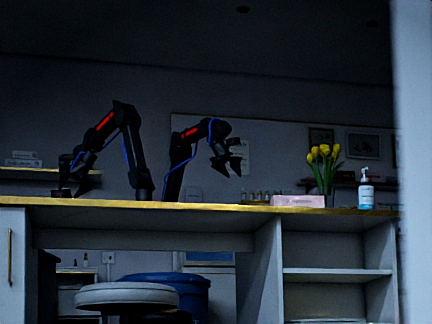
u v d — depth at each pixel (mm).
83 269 4746
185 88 5340
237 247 3020
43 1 4339
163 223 2792
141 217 2674
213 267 4722
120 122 2671
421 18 596
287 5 4463
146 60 5193
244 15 4574
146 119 5238
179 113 5283
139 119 2714
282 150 5471
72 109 5103
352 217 2772
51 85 5081
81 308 2365
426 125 587
